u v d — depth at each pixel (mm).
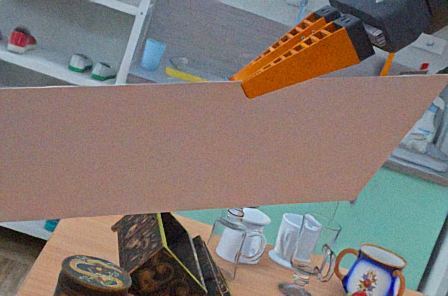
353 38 574
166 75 3064
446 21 600
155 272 1261
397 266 1662
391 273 1668
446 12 593
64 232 1545
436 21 595
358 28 573
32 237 3509
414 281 3063
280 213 3007
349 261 3047
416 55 3425
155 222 1352
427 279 3080
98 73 3144
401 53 3424
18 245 3389
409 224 3016
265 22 3394
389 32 558
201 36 3406
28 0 3378
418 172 2953
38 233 3238
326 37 576
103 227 1632
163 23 3395
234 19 3391
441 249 3039
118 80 3105
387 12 558
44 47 3419
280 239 1729
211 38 3408
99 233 1596
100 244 1547
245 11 3384
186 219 1840
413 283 3065
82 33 3407
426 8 584
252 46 3415
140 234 1354
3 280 3059
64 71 3105
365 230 3021
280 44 623
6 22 3397
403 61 3431
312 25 617
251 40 3409
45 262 1396
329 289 1718
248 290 1571
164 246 1251
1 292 2968
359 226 3018
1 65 3435
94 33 3407
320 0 3365
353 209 3004
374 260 1663
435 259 3065
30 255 3336
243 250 1689
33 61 3094
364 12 579
